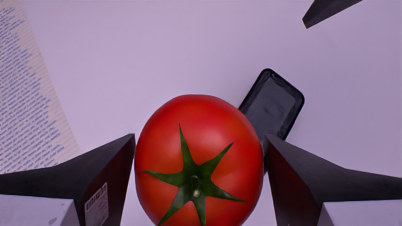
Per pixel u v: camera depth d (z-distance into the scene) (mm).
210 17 449
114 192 94
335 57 431
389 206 58
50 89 414
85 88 415
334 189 67
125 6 455
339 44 438
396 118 403
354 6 460
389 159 385
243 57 429
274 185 103
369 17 454
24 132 395
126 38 438
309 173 77
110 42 436
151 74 421
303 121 402
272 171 106
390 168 382
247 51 432
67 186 70
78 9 455
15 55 431
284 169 90
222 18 449
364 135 396
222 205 104
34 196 67
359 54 434
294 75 422
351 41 440
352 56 432
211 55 430
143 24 445
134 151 124
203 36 439
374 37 443
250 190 106
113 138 394
